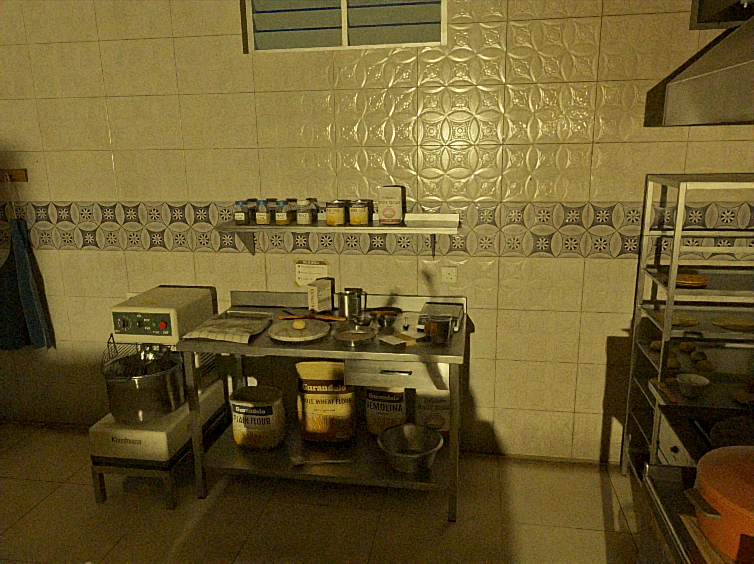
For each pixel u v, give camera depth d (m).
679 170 2.976
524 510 2.981
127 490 3.192
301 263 3.432
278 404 3.184
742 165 2.923
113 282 3.672
